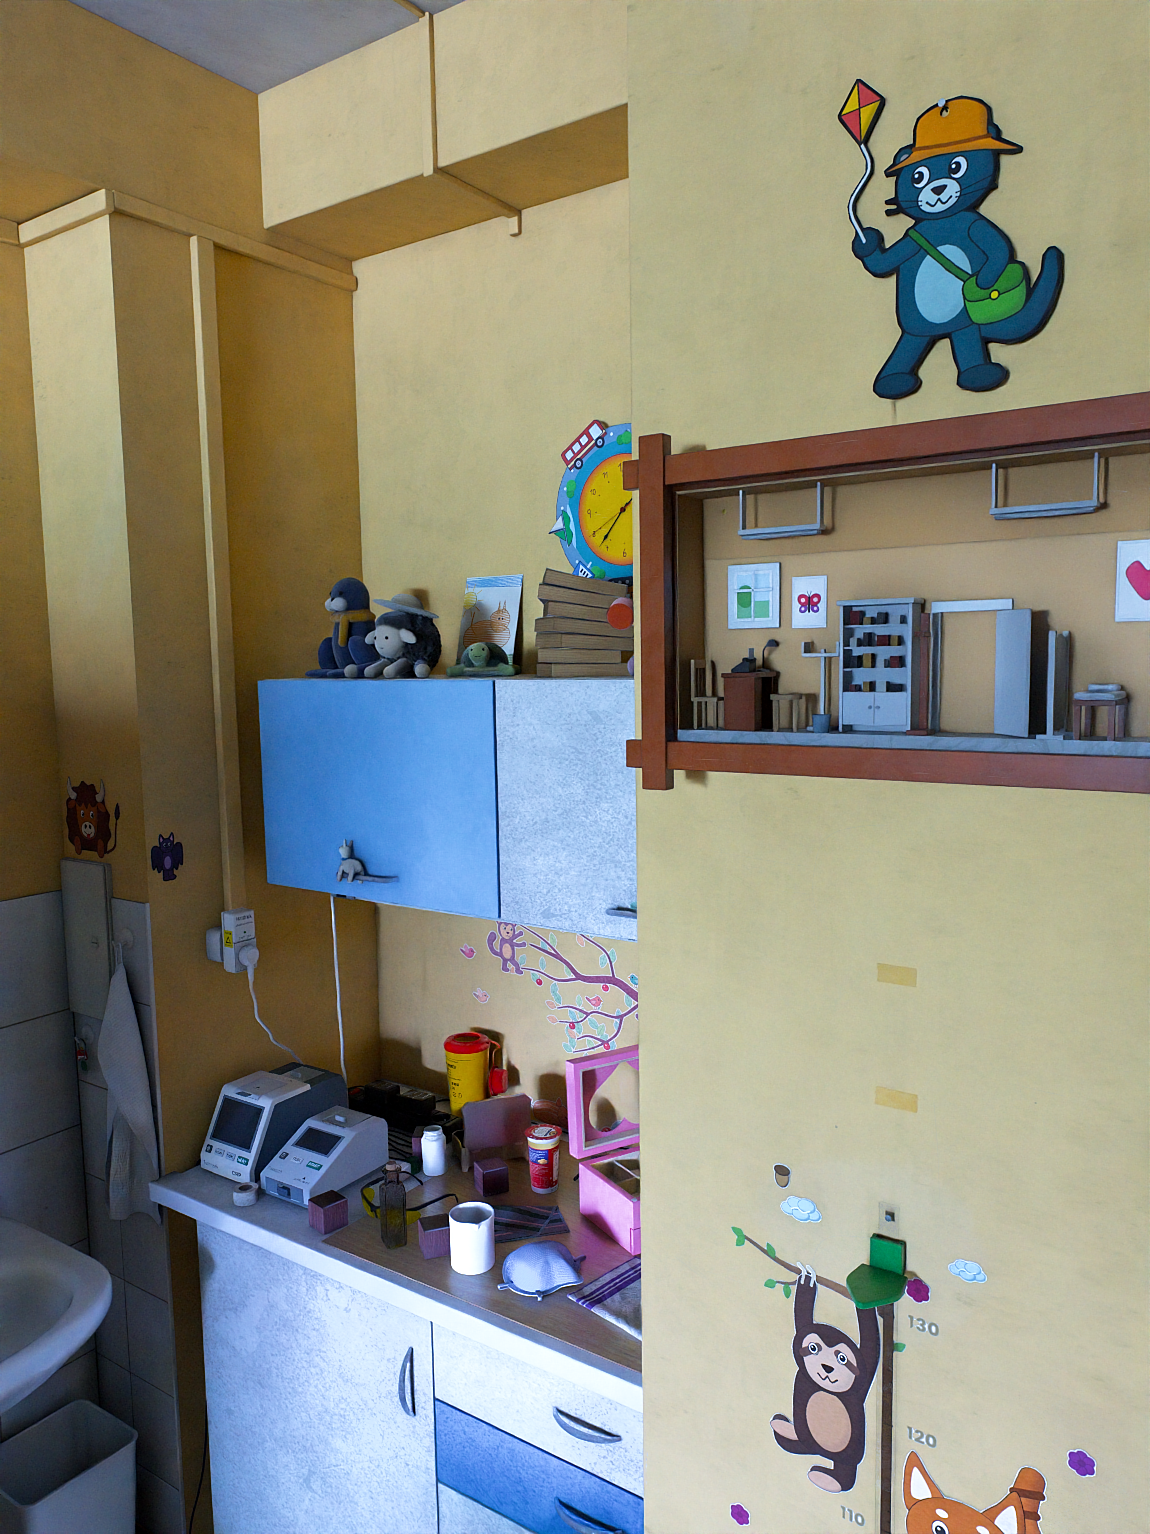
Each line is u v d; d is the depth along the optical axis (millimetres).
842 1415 991
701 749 933
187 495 2176
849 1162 964
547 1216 2008
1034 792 848
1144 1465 850
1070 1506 885
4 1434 2246
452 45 1973
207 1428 2321
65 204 2062
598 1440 1589
